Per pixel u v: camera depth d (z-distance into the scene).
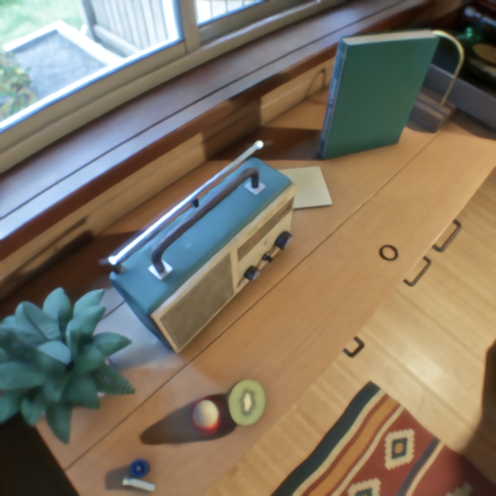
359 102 0.634
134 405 0.484
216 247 0.439
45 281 0.584
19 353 0.388
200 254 0.431
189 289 0.420
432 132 0.800
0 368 0.368
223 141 0.737
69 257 0.610
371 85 0.608
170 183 0.701
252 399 0.462
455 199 0.692
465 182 0.718
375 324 1.383
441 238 1.603
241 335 0.542
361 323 0.553
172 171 0.683
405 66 0.593
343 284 0.589
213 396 0.494
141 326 0.547
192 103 0.605
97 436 0.460
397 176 0.721
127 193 0.632
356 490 1.072
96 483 0.428
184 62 0.637
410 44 0.555
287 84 0.766
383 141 0.751
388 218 0.663
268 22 0.716
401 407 1.208
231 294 0.547
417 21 1.021
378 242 0.634
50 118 0.533
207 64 0.670
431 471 1.095
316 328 0.549
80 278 0.589
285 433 1.172
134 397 0.490
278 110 0.807
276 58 0.685
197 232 0.448
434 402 1.222
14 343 0.384
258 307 0.566
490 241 1.599
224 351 0.528
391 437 1.159
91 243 0.626
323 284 0.589
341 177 0.716
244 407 0.456
